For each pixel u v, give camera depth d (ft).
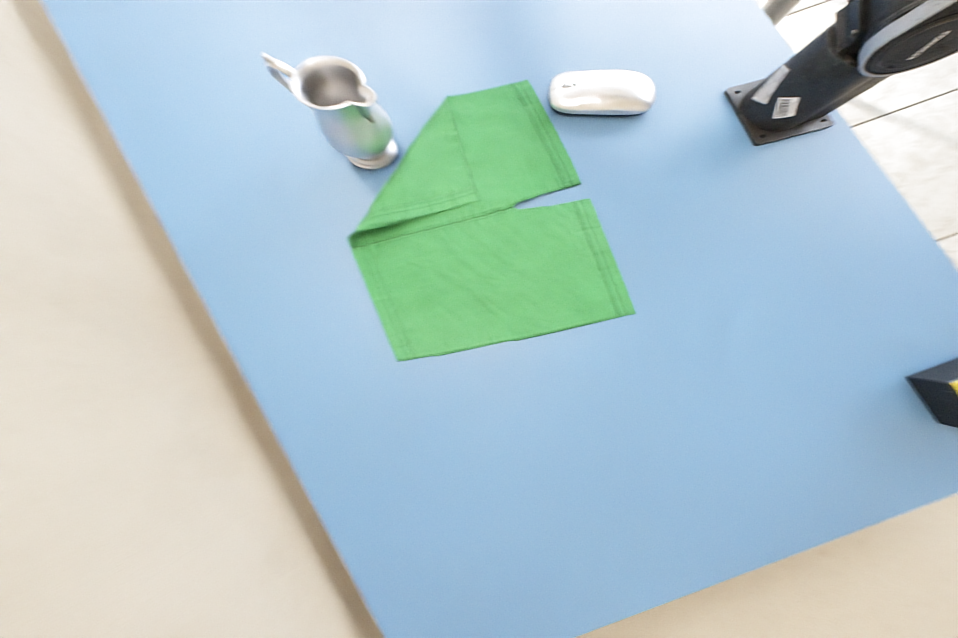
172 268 1.242
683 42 1.183
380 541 1.047
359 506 1.056
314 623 0.959
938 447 1.058
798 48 3.907
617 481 1.057
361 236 1.110
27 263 0.821
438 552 1.043
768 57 1.176
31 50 1.226
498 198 1.123
